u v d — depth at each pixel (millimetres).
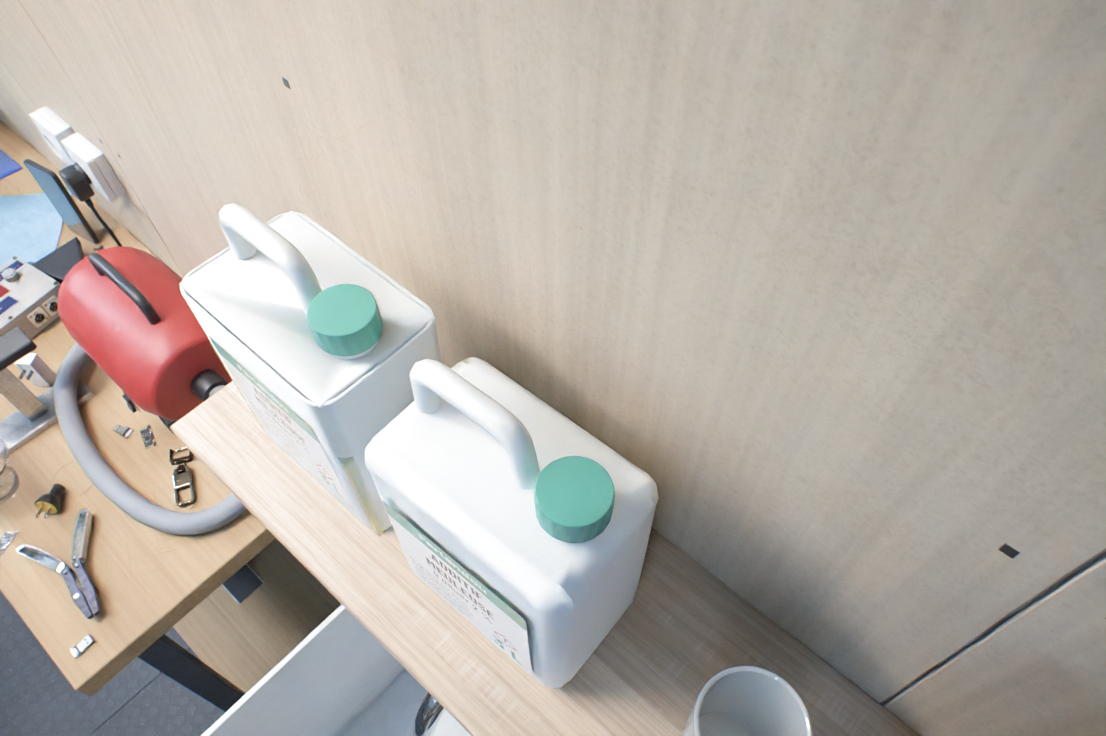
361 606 633
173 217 1152
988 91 254
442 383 448
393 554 657
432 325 543
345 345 504
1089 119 240
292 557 1823
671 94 348
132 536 1122
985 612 430
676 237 407
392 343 530
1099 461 316
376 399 539
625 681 598
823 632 577
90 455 1163
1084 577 362
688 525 619
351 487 600
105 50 869
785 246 359
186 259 1277
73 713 1839
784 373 418
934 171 286
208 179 910
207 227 1053
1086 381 297
